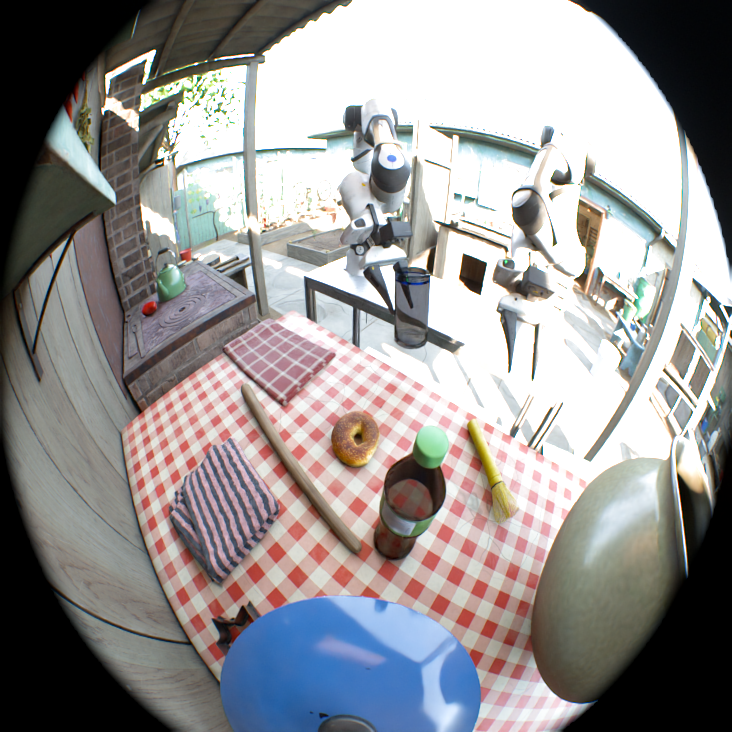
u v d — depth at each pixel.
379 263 0.579
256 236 1.909
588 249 5.872
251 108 1.263
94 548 0.084
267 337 0.702
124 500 0.249
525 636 0.170
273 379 0.572
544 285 0.359
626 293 2.864
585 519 0.145
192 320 0.845
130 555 0.165
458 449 0.460
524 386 0.676
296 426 0.488
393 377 0.610
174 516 0.279
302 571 0.285
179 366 0.794
